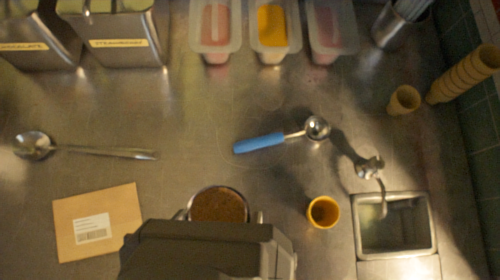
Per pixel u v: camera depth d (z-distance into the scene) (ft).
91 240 2.016
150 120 2.296
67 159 2.173
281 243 0.698
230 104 2.370
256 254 0.628
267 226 0.732
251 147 2.207
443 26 2.661
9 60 2.157
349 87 2.475
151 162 2.209
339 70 2.513
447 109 2.481
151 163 2.207
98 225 2.048
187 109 2.338
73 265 1.974
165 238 0.686
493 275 2.130
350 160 2.304
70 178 2.137
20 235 2.001
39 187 2.103
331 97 2.440
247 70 2.460
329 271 2.071
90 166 2.171
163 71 2.415
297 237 2.125
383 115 2.425
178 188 2.170
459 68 2.032
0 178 2.100
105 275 1.972
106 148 2.171
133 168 2.188
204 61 2.460
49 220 2.044
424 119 2.440
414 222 2.394
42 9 1.817
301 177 2.246
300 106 2.401
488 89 2.186
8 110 2.247
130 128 2.270
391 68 2.554
